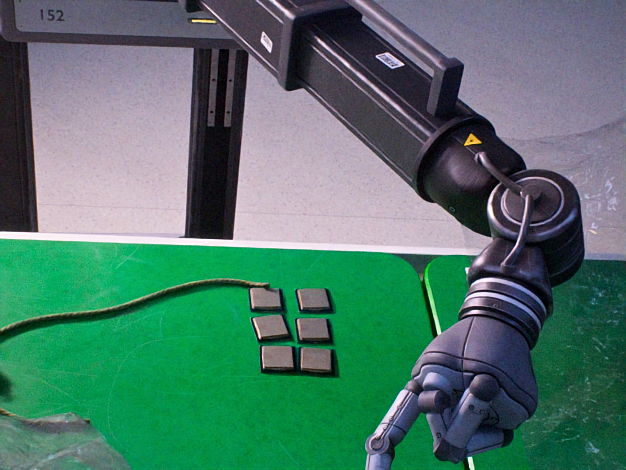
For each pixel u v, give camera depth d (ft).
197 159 5.971
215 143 5.917
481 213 2.781
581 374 3.717
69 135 9.043
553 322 3.908
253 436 3.345
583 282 4.104
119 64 10.006
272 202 8.637
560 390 3.646
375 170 9.139
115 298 3.754
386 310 3.860
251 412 3.420
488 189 2.714
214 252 4.002
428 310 3.957
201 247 4.016
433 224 8.646
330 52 3.128
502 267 2.555
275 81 10.077
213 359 3.580
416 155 2.907
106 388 3.431
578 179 9.370
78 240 4.001
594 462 3.416
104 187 8.548
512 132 9.843
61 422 3.284
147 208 8.402
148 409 3.383
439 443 2.408
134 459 3.227
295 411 3.443
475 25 11.397
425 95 2.983
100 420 3.328
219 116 5.809
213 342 3.641
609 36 11.542
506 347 2.426
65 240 3.962
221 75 5.650
